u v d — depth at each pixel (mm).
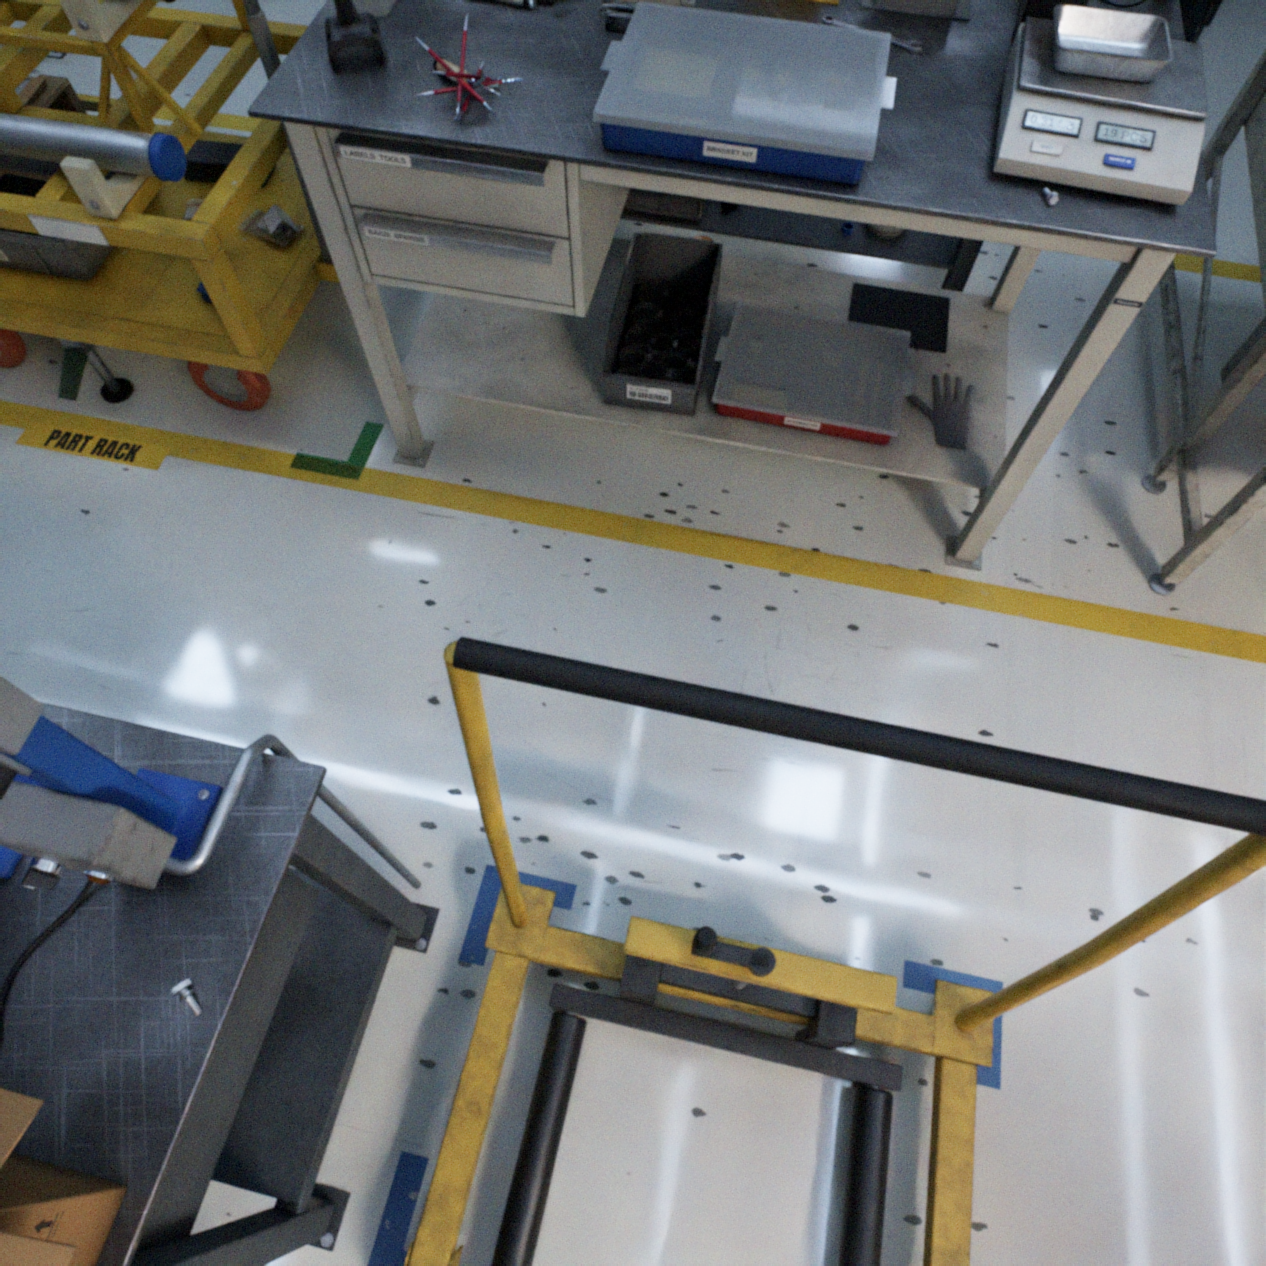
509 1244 1353
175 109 1721
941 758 782
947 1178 1366
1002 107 1352
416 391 2087
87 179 1624
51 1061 833
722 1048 1495
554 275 1586
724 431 1976
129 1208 778
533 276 1599
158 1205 968
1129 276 1335
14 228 1753
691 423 1986
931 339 2112
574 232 1496
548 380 2045
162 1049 839
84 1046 840
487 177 1400
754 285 2200
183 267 2088
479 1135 1391
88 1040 842
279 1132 1324
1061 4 1306
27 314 2011
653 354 2045
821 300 2176
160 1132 806
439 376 2050
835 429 1946
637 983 1397
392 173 1471
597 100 1397
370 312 1765
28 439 2212
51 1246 603
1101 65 1264
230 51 1984
